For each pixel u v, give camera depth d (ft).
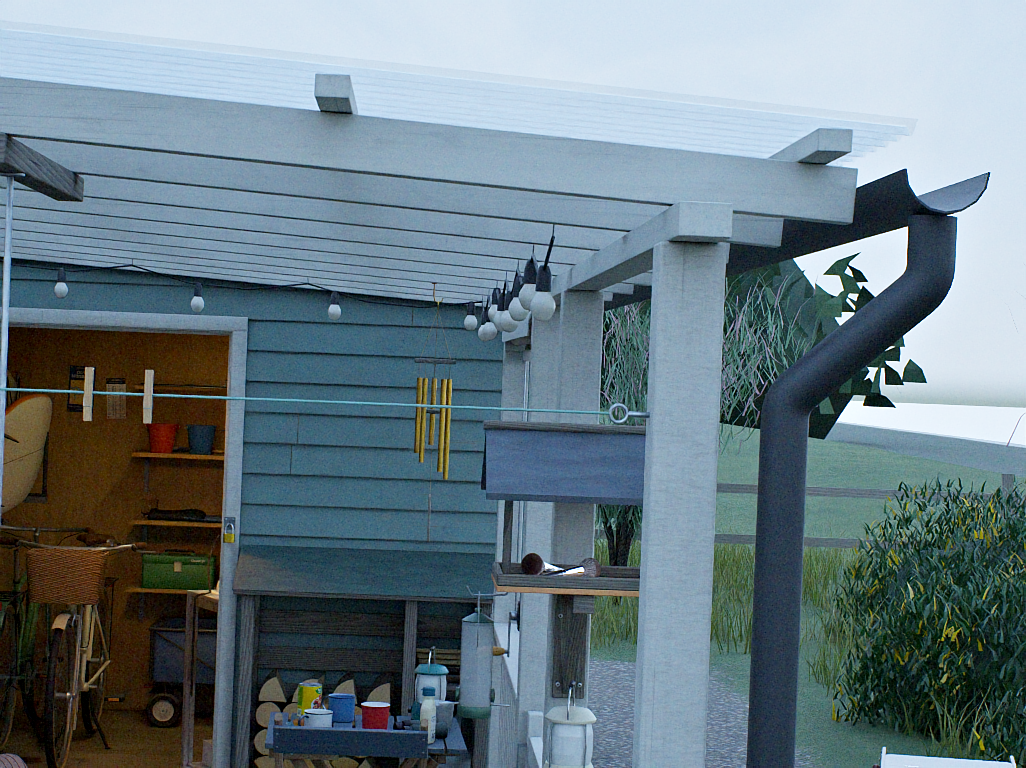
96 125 9.901
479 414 28.692
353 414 28.617
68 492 38.619
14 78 9.885
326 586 27.350
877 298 9.631
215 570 37.987
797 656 9.777
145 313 28.438
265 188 11.896
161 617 38.492
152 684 37.892
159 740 35.799
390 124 9.957
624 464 15.365
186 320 28.454
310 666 28.550
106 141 9.904
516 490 15.062
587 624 16.328
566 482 15.165
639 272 13.173
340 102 9.597
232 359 28.503
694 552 9.959
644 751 9.958
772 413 9.744
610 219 11.976
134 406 38.654
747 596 61.231
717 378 9.957
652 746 9.959
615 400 60.765
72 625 32.801
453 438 28.688
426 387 22.040
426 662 28.165
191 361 38.689
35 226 19.846
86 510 38.635
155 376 38.665
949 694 39.062
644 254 11.178
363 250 17.943
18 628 34.877
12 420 32.450
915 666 39.281
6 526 36.530
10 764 31.171
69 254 26.143
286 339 28.585
